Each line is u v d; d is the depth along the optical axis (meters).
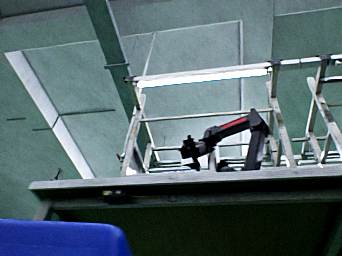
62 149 4.555
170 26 3.035
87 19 3.048
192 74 1.999
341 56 1.844
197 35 3.393
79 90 4.091
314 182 0.876
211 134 1.392
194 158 1.328
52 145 4.506
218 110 4.158
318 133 4.325
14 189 6.041
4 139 4.950
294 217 1.021
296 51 3.441
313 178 0.857
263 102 3.629
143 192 0.982
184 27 3.031
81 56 3.704
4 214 6.843
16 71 3.589
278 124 1.895
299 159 2.520
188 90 3.952
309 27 3.231
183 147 1.285
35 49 3.683
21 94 3.829
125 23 3.048
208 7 2.870
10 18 3.343
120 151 4.945
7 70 3.576
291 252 1.213
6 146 5.077
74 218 1.145
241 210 1.015
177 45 3.500
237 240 1.174
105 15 2.682
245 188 0.923
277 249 1.203
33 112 4.042
